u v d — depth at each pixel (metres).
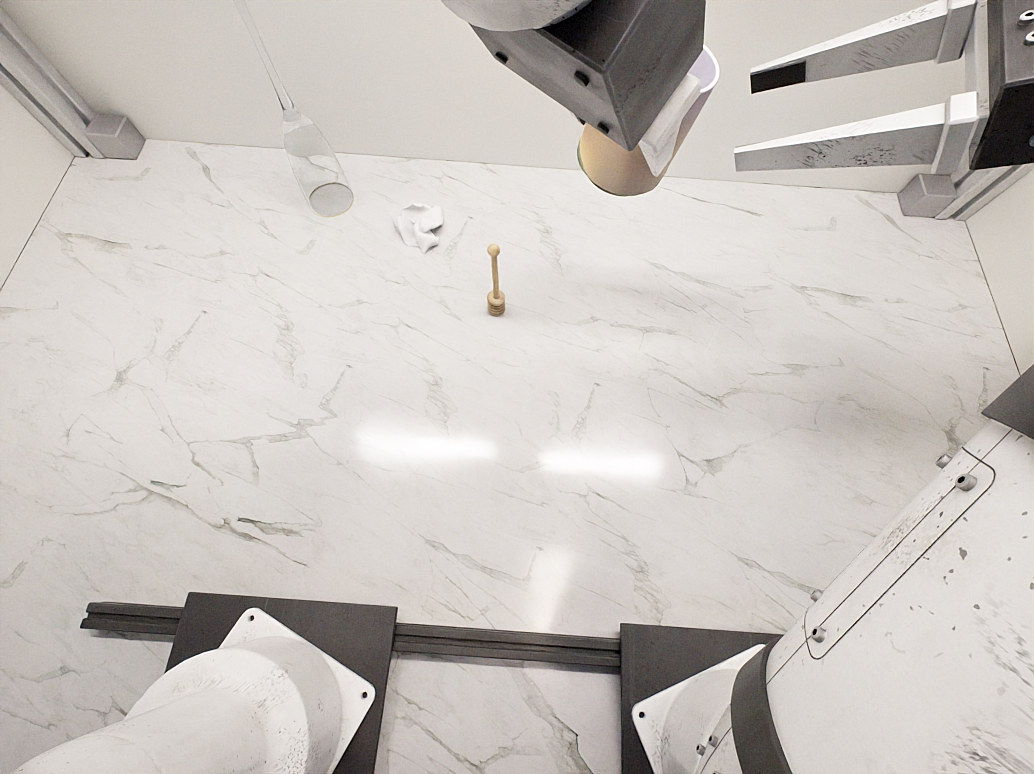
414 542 0.439
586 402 0.495
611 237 0.576
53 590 0.416
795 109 0.518
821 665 0.129
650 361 0.515
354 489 0.456
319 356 0.507
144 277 0.537
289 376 0.497
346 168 0.605
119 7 0.466
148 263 0.544
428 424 0.482
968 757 0.094
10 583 0.418
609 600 0.426
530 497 0.458
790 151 0.276
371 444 0.473
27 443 0.464
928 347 0.531
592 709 0.394
